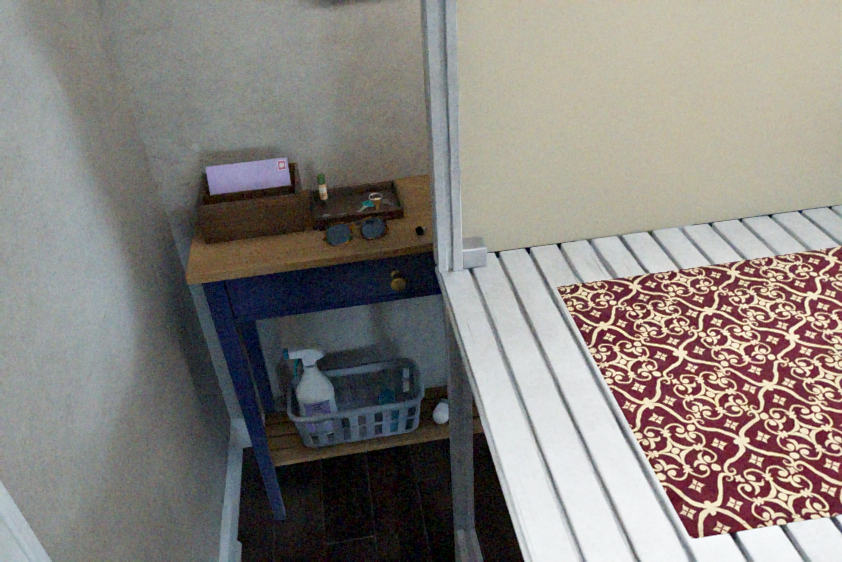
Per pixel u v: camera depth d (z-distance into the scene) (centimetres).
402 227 139.9
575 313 100.3
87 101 115.7
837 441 79.2
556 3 92.9
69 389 92.7
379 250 133.8
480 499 180.9
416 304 181.7
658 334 95.5
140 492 114.3
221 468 175.4
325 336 183.1
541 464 79.1
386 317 182.6
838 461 77.0
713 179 112.8
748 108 106.3
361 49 141.7
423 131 154.0
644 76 100.7
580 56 97.6
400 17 139.3
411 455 194.0
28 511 78.0
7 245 81.6
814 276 103.9
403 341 188.3
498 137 102.8
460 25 92.6
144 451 119.0
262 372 178.1
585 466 78.4
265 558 171.1
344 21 138.1
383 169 157.8
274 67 141.1
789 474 76.0
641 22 96.1
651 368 90.2
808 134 110.6
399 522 176.8
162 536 122.5
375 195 150.5
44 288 89.5
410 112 151.0
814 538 69.8
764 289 102.1
